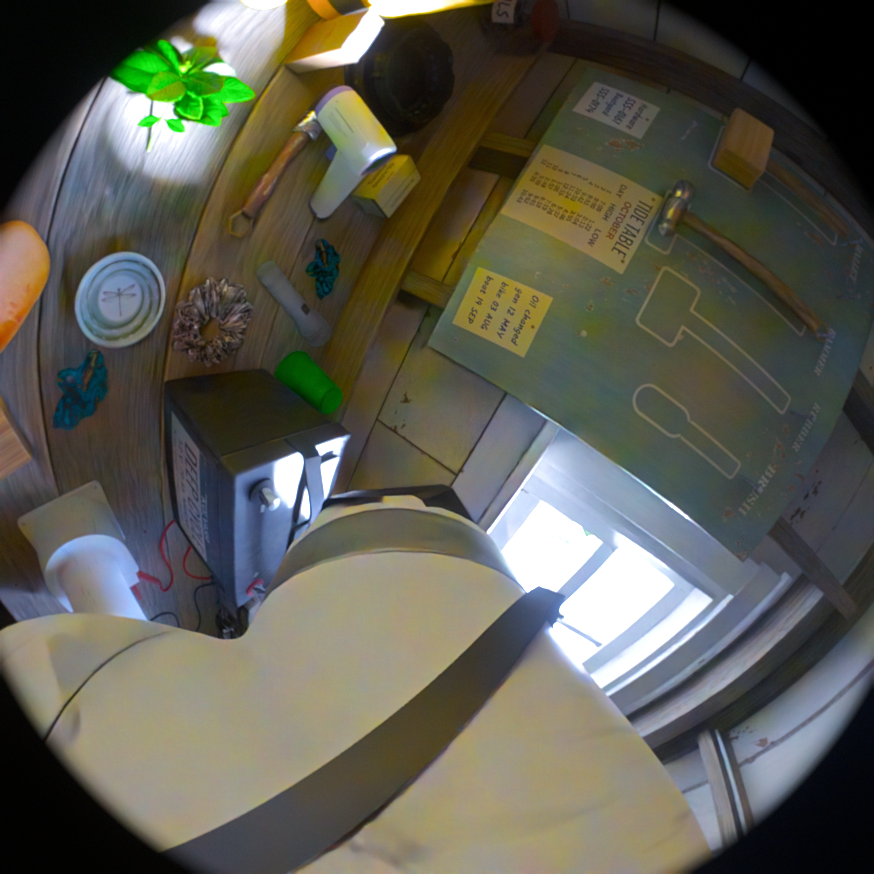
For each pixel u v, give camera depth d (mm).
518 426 526
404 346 587
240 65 113
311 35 119
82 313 144
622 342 356
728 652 411
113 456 250
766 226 219
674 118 224
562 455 504
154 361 256
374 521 68
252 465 251
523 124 396
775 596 352
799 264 209
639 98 233
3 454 101
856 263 144
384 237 444
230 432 273
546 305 383
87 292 142
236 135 173
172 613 454
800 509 334
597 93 256
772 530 306
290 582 52
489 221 474
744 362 287
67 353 153
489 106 323
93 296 150
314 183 292
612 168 296
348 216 375
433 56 232
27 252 64
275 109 180
